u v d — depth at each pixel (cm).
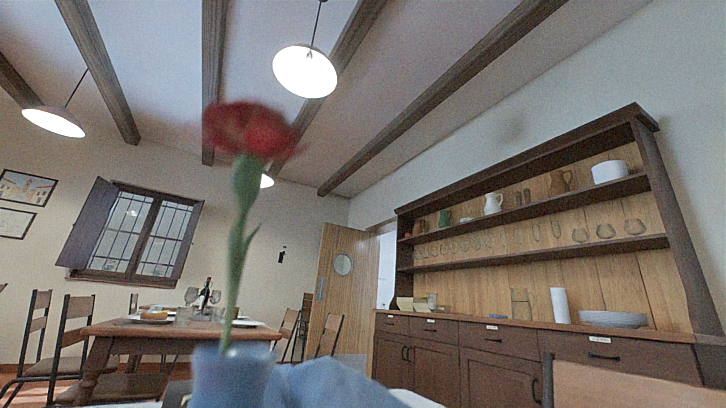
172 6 208.3
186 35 230.7
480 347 170.5
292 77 175.7
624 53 185.4
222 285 392.0
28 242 309.5
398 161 395.1
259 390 10.5
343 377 30.0
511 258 198.4
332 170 438.0
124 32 232.9
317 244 480.5
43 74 288.2
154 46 243.7
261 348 12.5
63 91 311.1
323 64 169.9
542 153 189.8
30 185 322.3
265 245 436.5
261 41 230.2
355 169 397.1
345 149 376.7
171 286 370.7
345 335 375.2
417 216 327.4
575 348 128.7
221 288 390.4
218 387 9.6
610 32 196.4
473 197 263.0
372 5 181.3
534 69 233.9
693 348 100.1
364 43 224.2
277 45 232.6
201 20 201.7
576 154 184.1
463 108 284.4
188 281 373.5
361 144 362.0
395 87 265.4
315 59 172.0
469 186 241.7
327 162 414.9
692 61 154.8
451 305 257.2
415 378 211.8
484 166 266.9
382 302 511.8
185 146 404.8
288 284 437.6
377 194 446.7
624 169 155.6
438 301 272.4
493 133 267.2
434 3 191.0
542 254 179.5
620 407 37.1
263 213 448.7
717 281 128.5
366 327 393.0
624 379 37.9
